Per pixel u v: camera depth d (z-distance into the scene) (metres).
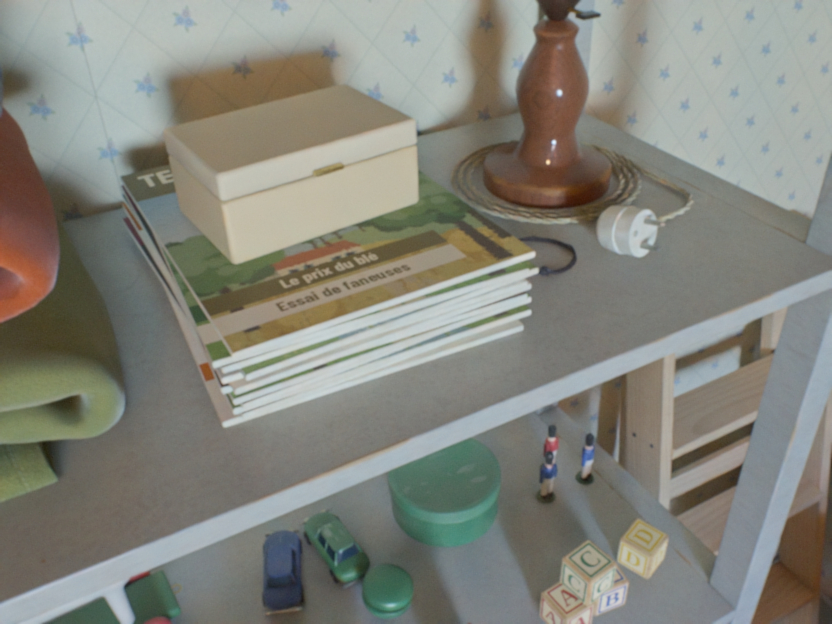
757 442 0.745
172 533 0.411
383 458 0.459
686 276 0.596
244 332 0.463
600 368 0.517
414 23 0.794
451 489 0.921
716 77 1.037
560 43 0.652
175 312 0.573
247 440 0.466
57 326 0.454
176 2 0.679
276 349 0.464
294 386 0.479
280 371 0.468
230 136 0.541
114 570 0.403
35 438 0.426
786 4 1.033
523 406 0.497
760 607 1.420
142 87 0.700
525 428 1.085
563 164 0.701
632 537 0.878
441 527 0.905
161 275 0.588
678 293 0.578
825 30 1.094
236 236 0.516
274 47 0.738
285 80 0.759
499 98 0.888
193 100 0.727
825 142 1.220
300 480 0.439
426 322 0.506
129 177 0.647
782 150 1.179
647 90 0.990
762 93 1.096
